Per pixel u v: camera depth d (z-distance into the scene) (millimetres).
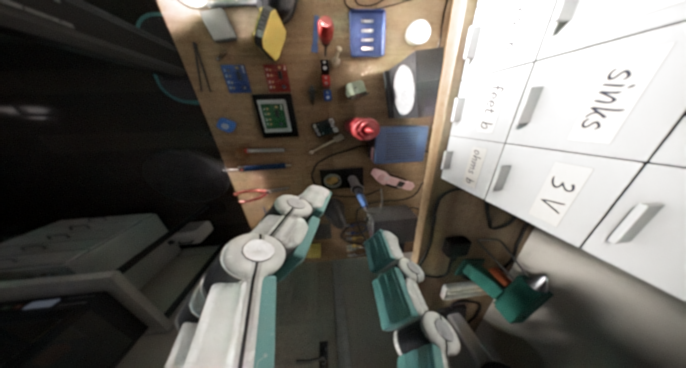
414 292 80
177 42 393
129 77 1062
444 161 212
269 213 73
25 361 592
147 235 1355
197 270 1445
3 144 1150
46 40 456
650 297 200
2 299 775
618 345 228
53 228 1258
